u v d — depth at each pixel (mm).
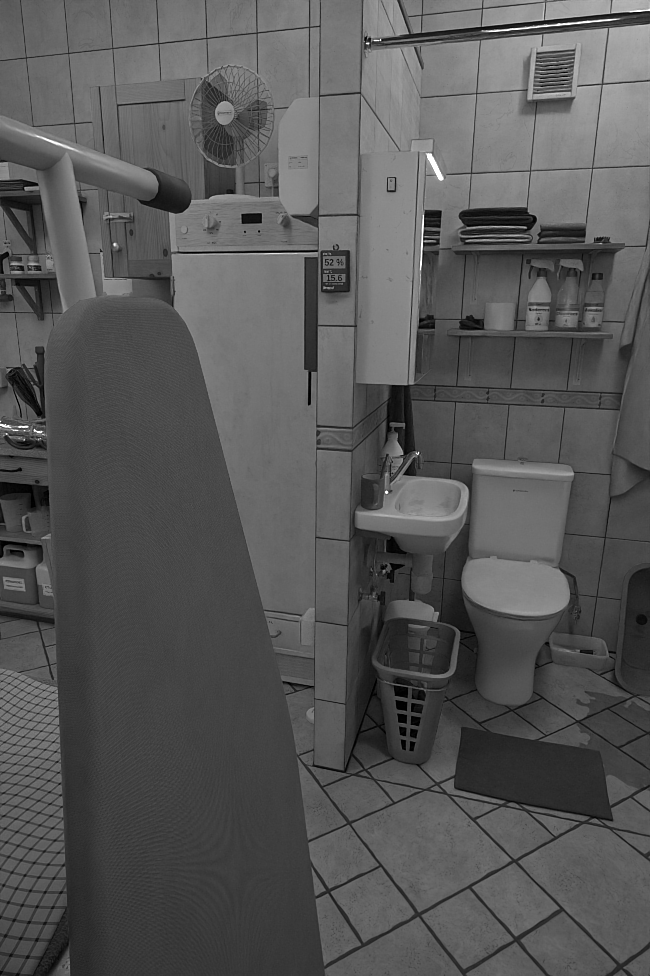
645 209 2205
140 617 442
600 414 2416
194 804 507
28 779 658
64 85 2650
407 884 1578
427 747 1955
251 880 609
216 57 2458
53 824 602
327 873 1606
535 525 2415
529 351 2427
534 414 2482
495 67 2216
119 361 427
